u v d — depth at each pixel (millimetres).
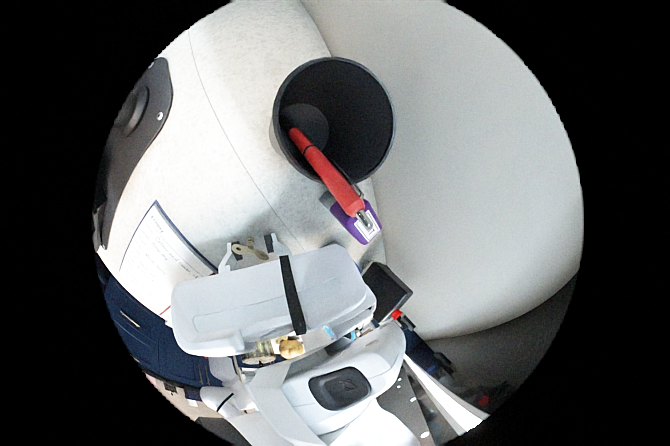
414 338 525
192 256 120
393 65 66
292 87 60
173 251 101
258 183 141
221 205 128
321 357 75
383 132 88
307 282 123
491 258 87
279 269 125
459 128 66
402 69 64
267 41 56
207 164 101
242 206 142
